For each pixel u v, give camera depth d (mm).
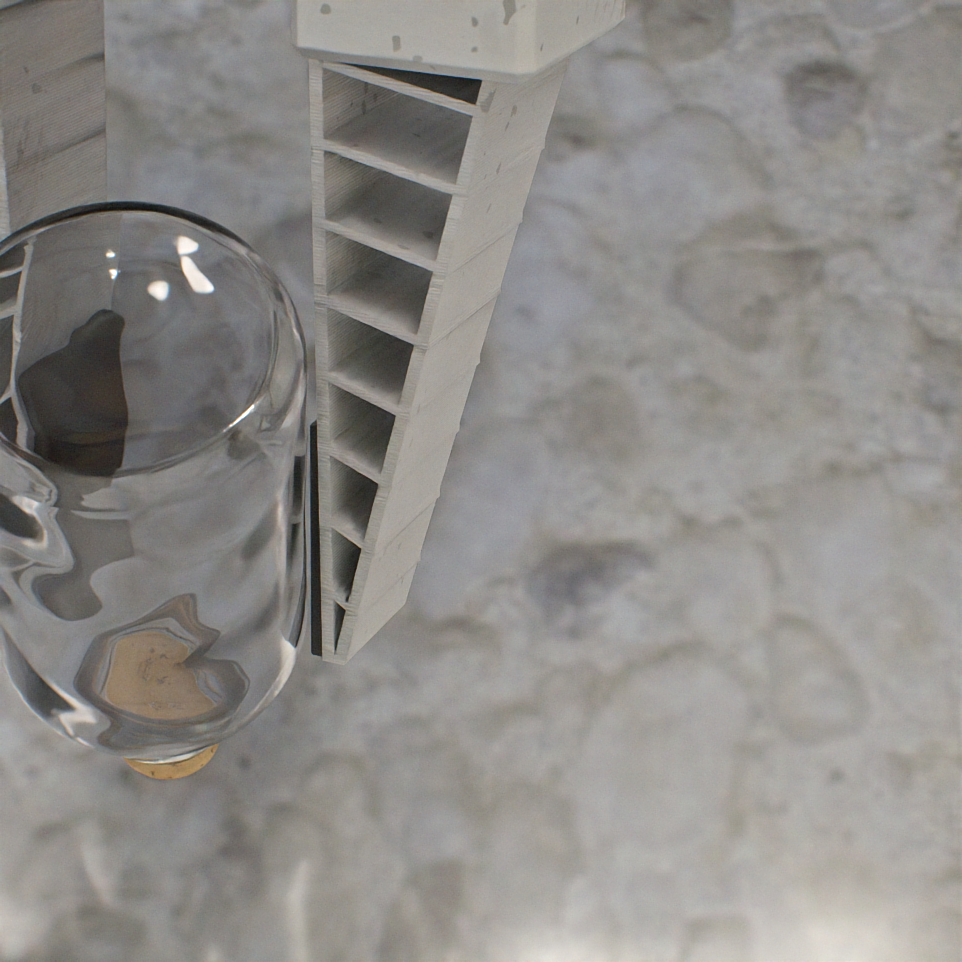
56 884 317
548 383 362
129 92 386
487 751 330
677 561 348
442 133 274
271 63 391
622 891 321
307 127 385
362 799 326
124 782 325
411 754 329
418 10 249
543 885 321
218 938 314
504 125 263
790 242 379
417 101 282
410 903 318
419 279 284
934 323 372
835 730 335
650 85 394
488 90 254
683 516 352
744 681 338
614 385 363
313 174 267
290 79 390
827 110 393
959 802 331
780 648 341
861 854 326
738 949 318
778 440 360
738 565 348
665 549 349
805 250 378
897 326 372
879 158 389
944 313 374
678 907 320
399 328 271
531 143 276
